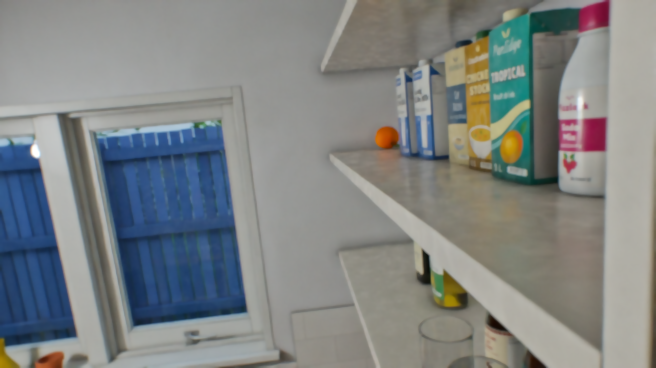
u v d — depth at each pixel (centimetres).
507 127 48.5
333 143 127.3
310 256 132.5
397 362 68.2
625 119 11.9
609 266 13.1
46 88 117.1
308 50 122.1
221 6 117.9
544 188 42.7
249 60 121.0
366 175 66.3
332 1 120.5
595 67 35.2
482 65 56.1
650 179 11.3
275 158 126.4
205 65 120.1
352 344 138.1
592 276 20.3
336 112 125.8
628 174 12.0
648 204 11.4
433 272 86.7
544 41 42.3
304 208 129.8
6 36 114.1
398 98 95.1
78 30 115.4
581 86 36.0
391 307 88.5
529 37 42.2
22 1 113.0
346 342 137.7
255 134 124.7
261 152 125.7
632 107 11.6
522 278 20.8
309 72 123.2
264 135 125.0
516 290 19.5
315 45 122.1
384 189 51.4
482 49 55.5
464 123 66.1
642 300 12.0
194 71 120.1
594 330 15.5
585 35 36.6
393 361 68.6
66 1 114.0
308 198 129.4
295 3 119.6
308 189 128.9
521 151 45.8
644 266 11.8
